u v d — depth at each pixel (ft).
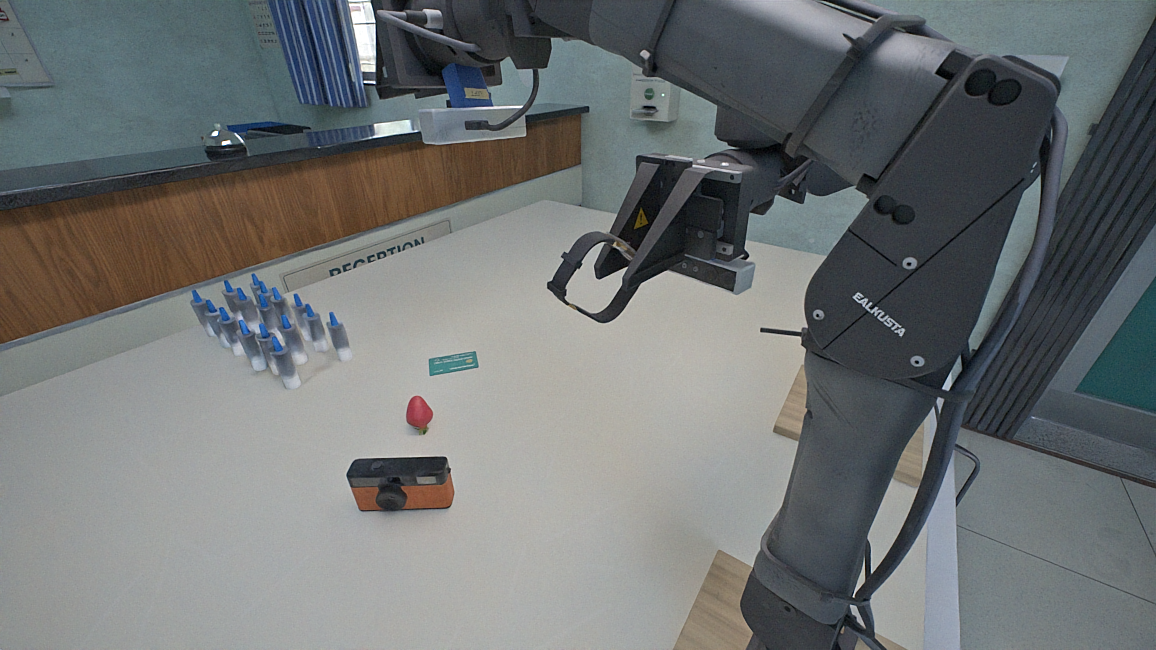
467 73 1.219
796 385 2.496
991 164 0.501
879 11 0.691
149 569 1.642
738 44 0.674
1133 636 3.940
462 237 4.589
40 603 1.538
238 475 2.006
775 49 0.645
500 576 1.631
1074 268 4.862
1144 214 4.426
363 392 2.500
